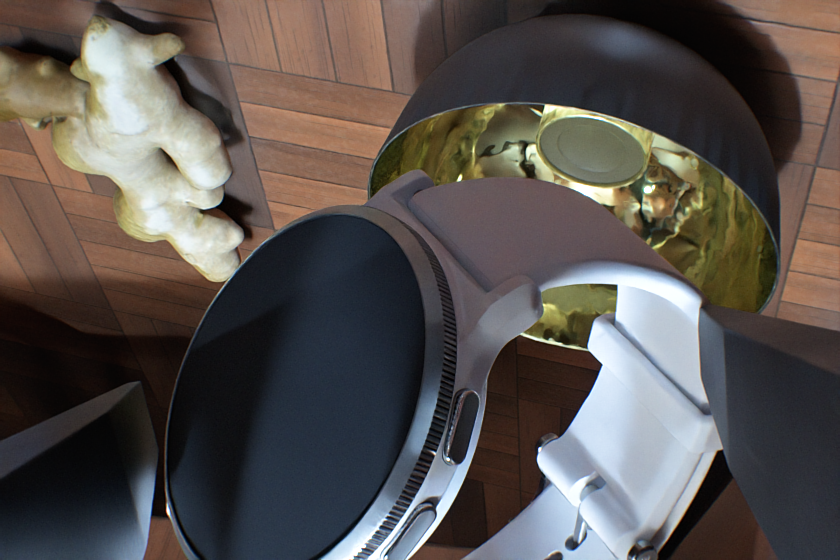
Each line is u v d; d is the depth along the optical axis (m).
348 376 0.146
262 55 0.569
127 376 0.879
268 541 0.147
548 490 0.200
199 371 0.166
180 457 0.163
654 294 0.174
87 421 0.146
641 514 0.182
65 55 0.607
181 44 0.559
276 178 0.642
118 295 0.787
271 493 0.148
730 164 0.433
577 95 0.426
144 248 0.733
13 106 0.598
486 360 0.144
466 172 0.545
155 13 0.565
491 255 0.150
